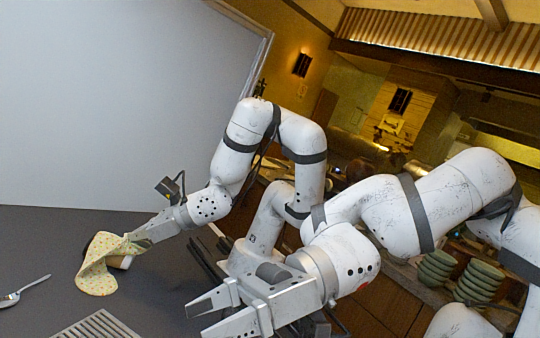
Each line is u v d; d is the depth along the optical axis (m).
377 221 0.450
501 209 0.428
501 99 3.780
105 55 0.865
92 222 0.942
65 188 0.937
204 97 1.087
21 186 0.869
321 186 0.741
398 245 0.431
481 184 0.425
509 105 3.717
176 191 0.736
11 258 0.699
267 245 0.864
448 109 4.259
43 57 0.788
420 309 1.196
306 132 0.676
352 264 0.422
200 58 1.025
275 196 0.829
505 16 3.228
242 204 1.880
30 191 0.887
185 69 1.010
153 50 0.932
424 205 0.429
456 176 0.435
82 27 0.811
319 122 5.365
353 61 5.170
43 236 0.804
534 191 6.995
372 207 0.457
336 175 2.272
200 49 1.013
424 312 1.178
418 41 3.981
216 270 0.874
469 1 3.281
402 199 0.442
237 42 1.079
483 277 1.083
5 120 0.793
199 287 0.854
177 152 1.107
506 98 3.731
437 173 0.452
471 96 4.002
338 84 5.391
